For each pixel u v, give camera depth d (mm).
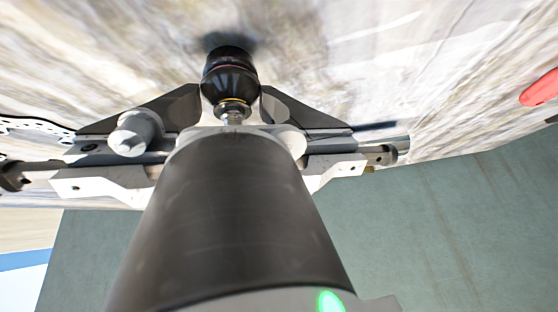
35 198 536
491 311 576
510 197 651
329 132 102
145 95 207
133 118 76
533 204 628
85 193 75
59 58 155
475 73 244
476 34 185
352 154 98
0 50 143
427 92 272
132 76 181
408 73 228
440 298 617
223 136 61
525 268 585
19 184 74
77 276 1070
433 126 399
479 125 428
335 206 802
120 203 759
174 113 119
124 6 126
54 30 135
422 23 166
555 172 639
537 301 556
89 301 993
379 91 255
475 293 598
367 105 285
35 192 484
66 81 177
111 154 77
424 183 737
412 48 192
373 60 201
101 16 130
